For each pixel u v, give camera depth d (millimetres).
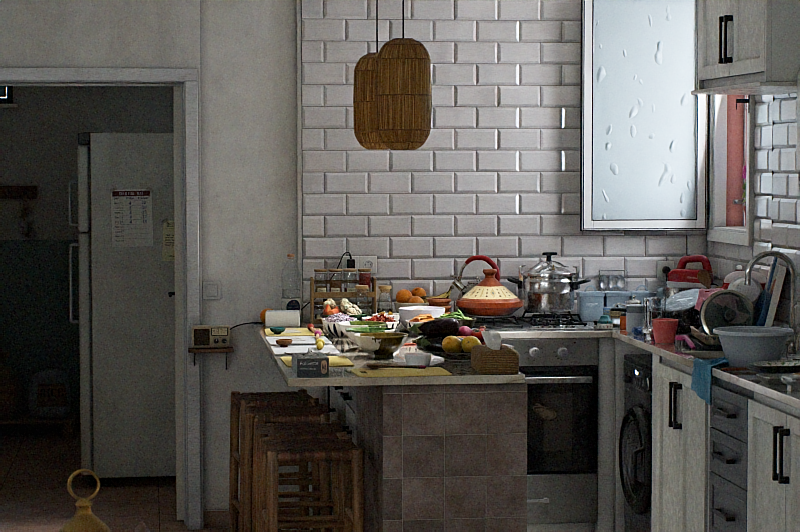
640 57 8992
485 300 8480
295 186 8933
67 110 12140
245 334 8941
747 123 8459
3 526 9011
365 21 8901
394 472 6754
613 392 8526
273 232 8932
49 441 11740
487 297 8492
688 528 7329
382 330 7544
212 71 8856
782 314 7765
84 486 10115
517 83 9009
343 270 8817
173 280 10064
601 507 8548
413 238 8985
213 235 8897
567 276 8813
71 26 8729
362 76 8119
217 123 8872
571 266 9086
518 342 8438
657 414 7715
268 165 8912
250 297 8935
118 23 8755
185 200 8837
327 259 8942
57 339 12209
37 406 11945
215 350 8795
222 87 8866
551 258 8890
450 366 7025
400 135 7268
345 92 8905
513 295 8565
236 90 8875
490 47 8980
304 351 7502
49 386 11929
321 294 8770
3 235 12132
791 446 6101
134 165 10006
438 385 6757
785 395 6167
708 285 8137
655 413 7792
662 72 9006
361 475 6838
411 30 8928
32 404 11969
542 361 8457
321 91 8892
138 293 10045
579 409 8490
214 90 8862
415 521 6773
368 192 8950
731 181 9057
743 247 8598
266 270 8938
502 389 6787
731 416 6674
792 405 6099
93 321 10023
